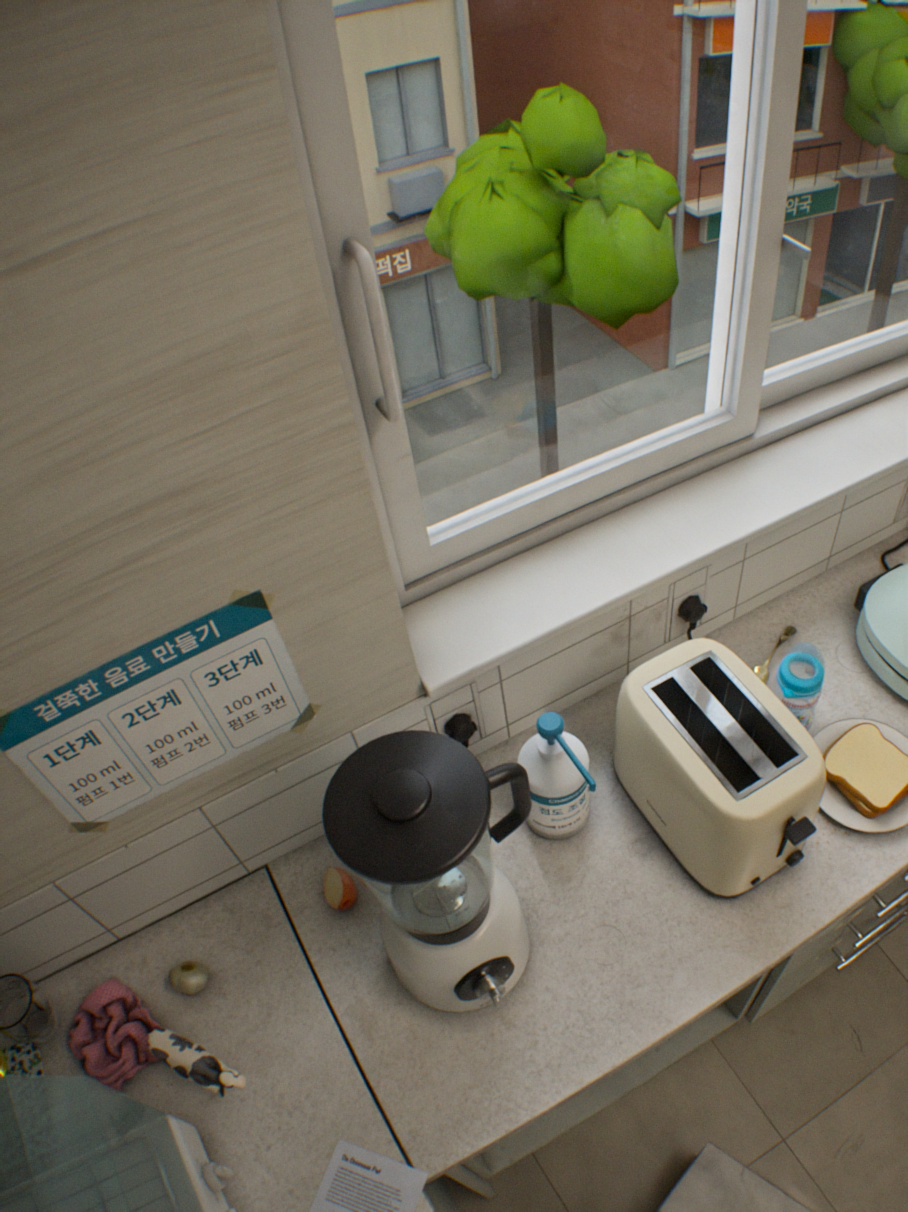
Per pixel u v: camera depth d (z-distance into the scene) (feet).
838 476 3.992
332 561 2.668
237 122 1.610
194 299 1.850
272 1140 2.844
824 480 3.975
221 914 3.412
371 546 2.716
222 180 1.686
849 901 3.365
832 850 3.510
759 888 3.423
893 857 3.474
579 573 3.638
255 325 1.987
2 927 2.875
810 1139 5.236
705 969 3.225
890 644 3.824
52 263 1.594
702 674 3.445
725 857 3.113
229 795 3.127
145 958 3.286
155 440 2.045
